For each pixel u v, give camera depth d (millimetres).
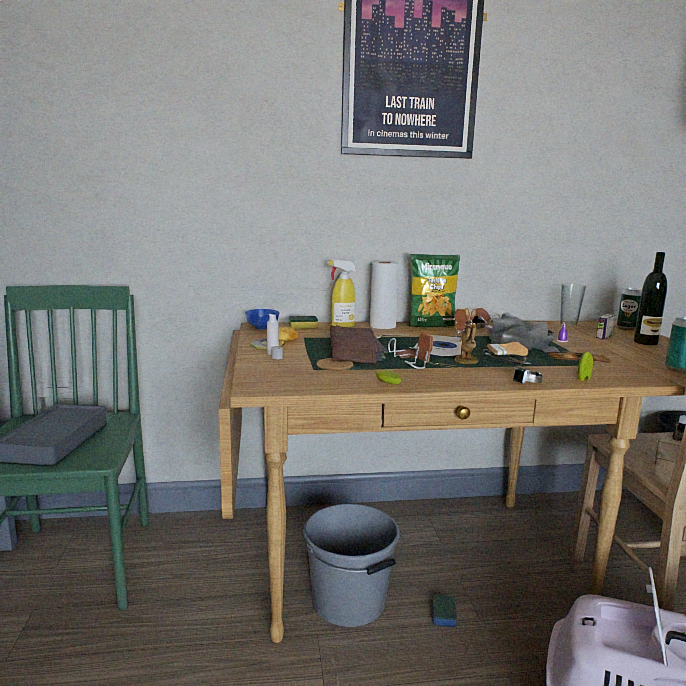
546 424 1547
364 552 1849
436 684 1482
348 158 1992
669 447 1821
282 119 1930
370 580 1622
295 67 1895
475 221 2113
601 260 2222
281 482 1480
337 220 2041
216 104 1890
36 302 1883
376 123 1964
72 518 2163
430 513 2262
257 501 2262
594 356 1748
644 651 1218
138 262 1983
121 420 1912
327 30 1880
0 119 1814
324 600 1663
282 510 1495
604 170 2131
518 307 2224
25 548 1980
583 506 1934
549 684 1242
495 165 2070
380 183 2029
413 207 2067
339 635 1635
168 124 1885
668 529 1515
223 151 1930
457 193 2077
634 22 2010
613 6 1986
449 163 2045
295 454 2251
